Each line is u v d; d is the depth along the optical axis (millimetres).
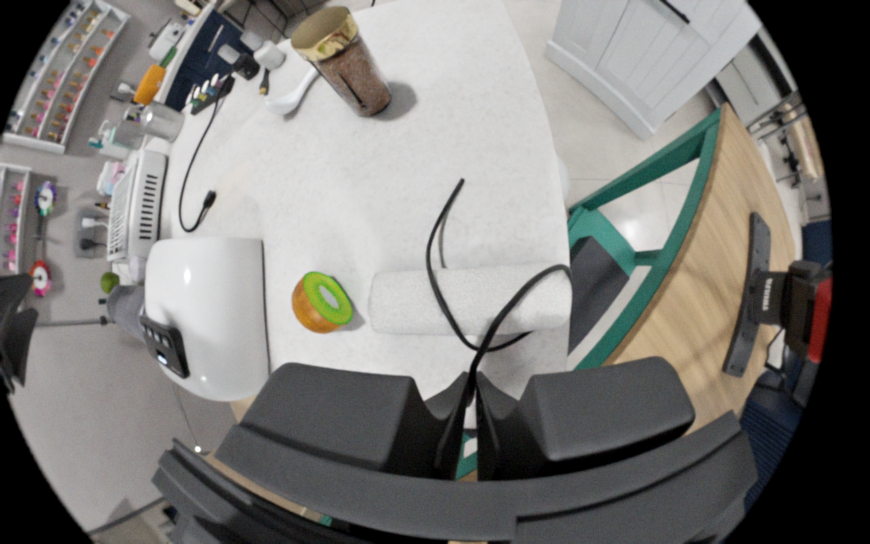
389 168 224
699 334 133
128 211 273
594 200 625
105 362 400
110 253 323
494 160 201
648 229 753
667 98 474
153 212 319
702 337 131
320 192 241
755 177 93
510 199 198
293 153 253
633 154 766
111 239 328
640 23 332
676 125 677
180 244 194
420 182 217
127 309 275
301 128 252
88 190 367
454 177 210
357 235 230
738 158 106
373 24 236
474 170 206
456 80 210
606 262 599
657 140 722
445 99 212
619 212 793
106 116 365
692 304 138
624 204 786
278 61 262
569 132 845
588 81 772
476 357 112
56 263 241
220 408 904
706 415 113
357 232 230
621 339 176
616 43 492
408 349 216
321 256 239
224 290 209
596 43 571
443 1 214
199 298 191
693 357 133
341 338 233
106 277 386
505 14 195
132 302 277
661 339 148
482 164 204
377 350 223
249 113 279
